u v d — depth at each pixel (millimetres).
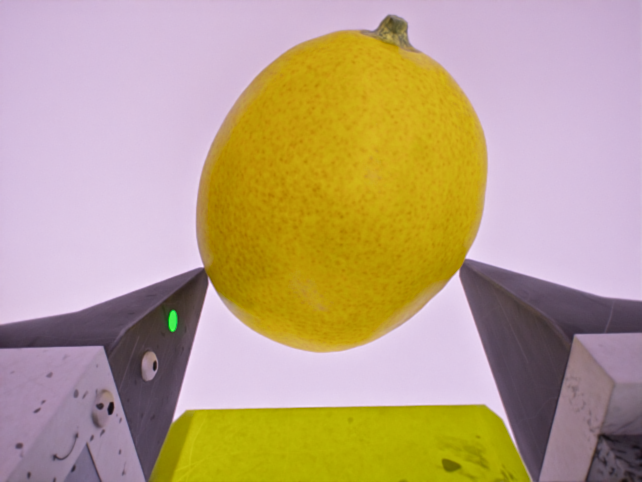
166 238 230
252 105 97
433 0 189
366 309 101
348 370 251
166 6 195
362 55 91
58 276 240
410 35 194
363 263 93
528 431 90
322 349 118
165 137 213
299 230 91
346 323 104
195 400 262
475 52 195
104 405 72
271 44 198
